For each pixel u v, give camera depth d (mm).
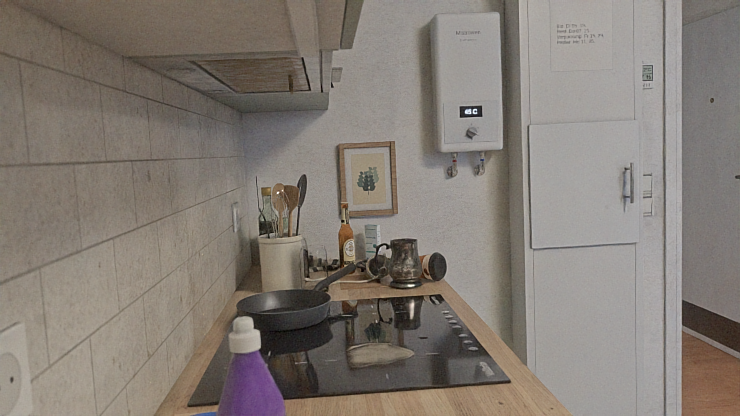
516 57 1982
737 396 2920
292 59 966
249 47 825
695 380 3134
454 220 2146
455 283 2167
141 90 928
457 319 1307
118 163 807
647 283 2217
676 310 2217
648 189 2172
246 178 2082
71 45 675
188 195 1204
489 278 2174
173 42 765
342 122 2088
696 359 3427
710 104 3515
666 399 2246
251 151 2075
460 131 2016
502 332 2195
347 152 2083
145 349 879
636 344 2064
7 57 535
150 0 560
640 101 1990
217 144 1560
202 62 953
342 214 1862
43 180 591
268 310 1441
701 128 3611
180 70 985
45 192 594
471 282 2170
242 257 1894
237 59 938
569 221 1996
